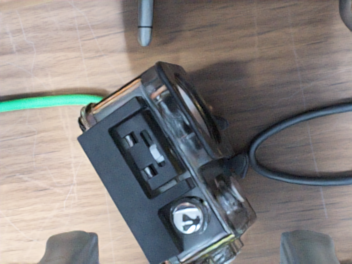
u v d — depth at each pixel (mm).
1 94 355
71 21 347
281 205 327
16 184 355
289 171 326
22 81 353
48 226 352
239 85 330
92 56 345
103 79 344
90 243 200
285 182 324
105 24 343
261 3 327
